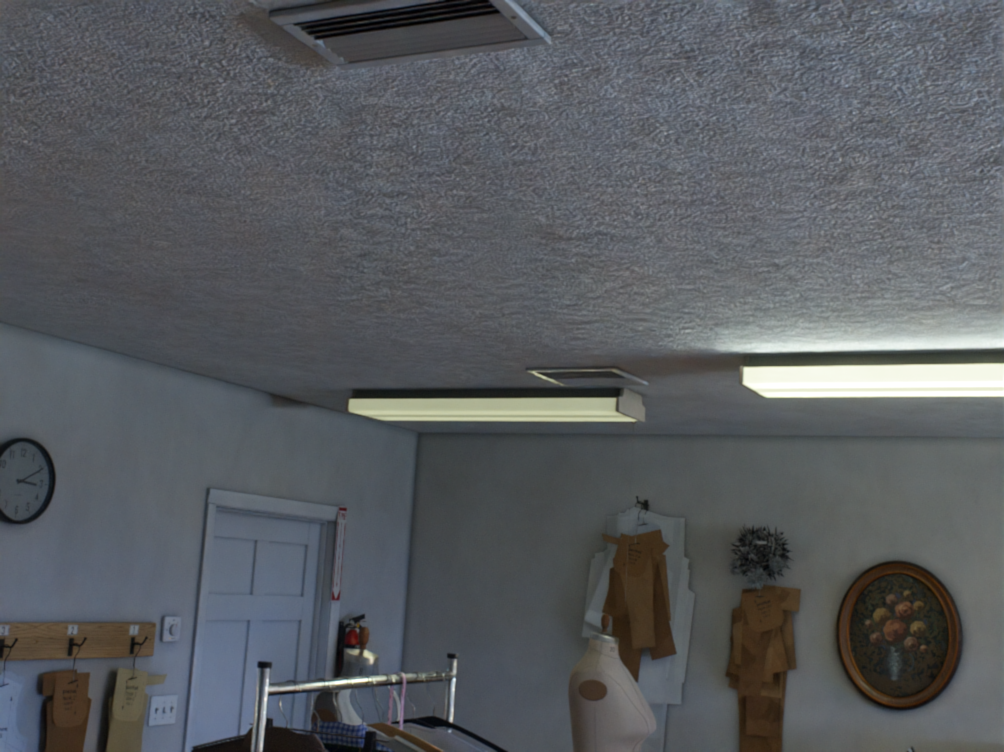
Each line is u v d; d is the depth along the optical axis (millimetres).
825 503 6185
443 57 1966
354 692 4236
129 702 5045
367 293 3707
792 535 6226
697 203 2659
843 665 5991
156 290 3847
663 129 2247
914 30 1801
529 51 1954
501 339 4279
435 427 6886
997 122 2119
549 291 3538
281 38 1963
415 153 2457
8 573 4573
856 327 3751
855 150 2291
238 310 4070
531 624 6715
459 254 3198
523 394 5322
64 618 4809
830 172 2417
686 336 4037
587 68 2004
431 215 2869
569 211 2773
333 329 4289
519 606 6760
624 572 6425
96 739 4949
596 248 3060
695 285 3365
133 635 5109
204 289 3791
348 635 6404
